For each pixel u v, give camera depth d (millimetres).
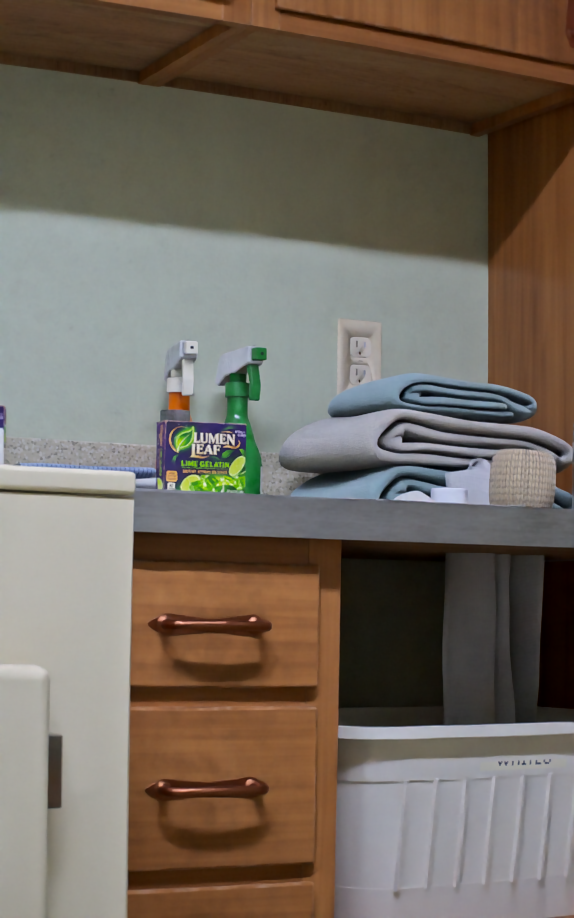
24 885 1455
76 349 2428
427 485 2294
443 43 2349
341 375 2600
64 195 2433
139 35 2321
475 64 2370
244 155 2558
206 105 2536
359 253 2632
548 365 2581
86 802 1520
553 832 2109
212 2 2201
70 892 1508
